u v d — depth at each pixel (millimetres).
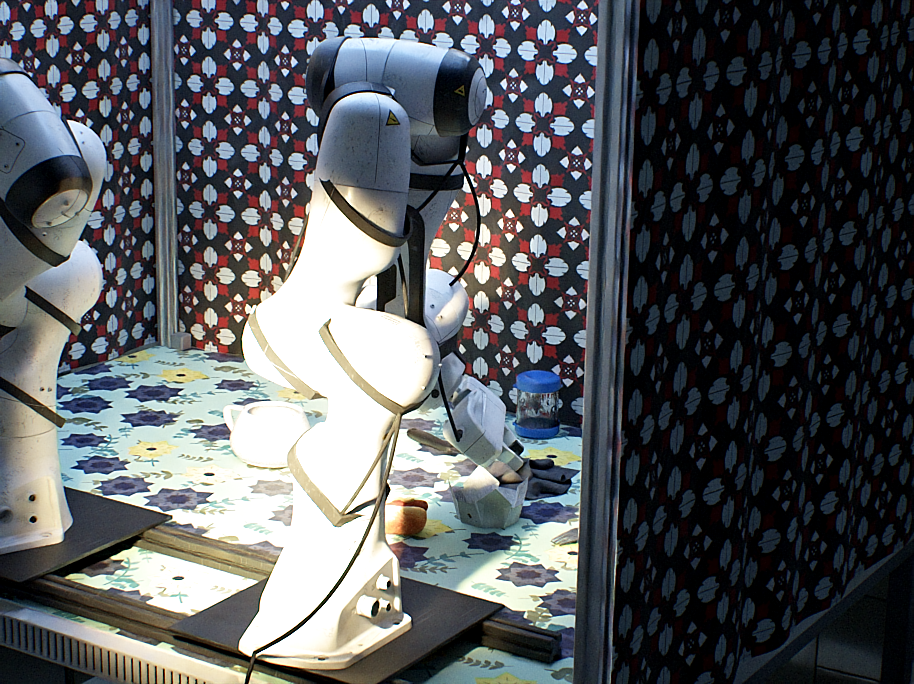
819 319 2350
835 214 2341
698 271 2041
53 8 3313
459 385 2667
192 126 3542
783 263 2235
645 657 2083
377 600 2269
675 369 2033
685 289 2021
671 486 2073
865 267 2424
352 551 2280
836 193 2333
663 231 1944
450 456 3066
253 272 3556
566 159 3139
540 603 2507
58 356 2579
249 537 2712
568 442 3145
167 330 3632
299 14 3358
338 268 2227
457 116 2270
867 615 3184
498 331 3281
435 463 3032
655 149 1894
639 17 1825
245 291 3570
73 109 3391
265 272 3543
